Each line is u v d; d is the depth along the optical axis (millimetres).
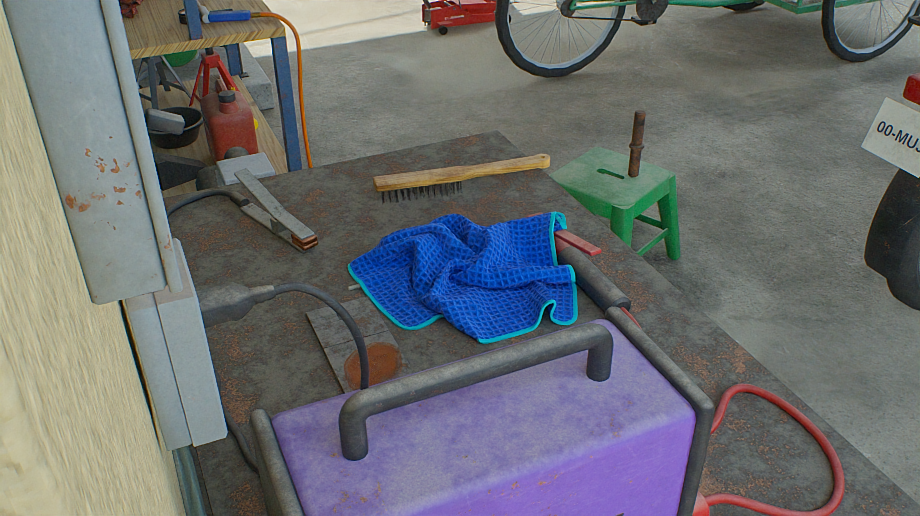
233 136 2381
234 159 1888
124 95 270
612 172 2479
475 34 4392
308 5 4841
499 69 3978
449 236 1079
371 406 548
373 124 3482
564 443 578
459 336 994
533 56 4117
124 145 279
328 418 601
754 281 2531
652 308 1035
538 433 587
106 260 297
